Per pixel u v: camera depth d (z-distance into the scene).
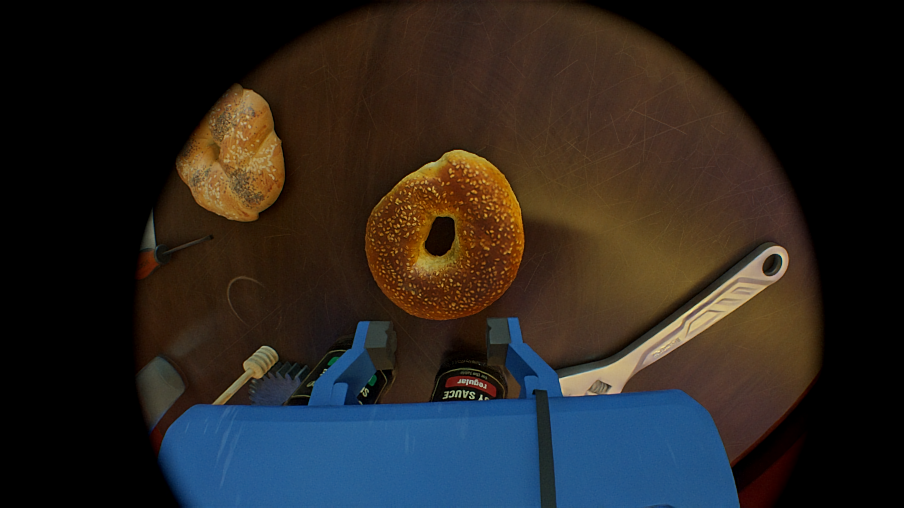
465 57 0.141
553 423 0.097
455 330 0.234
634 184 0.165
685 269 0.187
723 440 0.268
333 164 0.178
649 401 0.102
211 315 0.258
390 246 0.174
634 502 0.082
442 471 0.087
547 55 0.137
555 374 0.118
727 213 0.165
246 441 0.090
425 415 0.098
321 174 0.182
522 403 0.102
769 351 0.210
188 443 0.087
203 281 0.238
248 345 0.272
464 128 0.161
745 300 0.185
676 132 0.147
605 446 0.092
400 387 0.276
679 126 0.145
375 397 0.221
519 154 0.165
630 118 0.147
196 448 0.086
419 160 0.172
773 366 0.217
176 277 0.239
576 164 0.164
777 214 0.159
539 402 0.101
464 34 0.135
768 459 0.635
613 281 0.198
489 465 0.088
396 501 0.082
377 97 0.156
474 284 0.179
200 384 0.320
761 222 0.164
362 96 0.156
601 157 0.160
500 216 0.162
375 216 0.171
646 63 0.131
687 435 0.094
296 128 0.167
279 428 0.093
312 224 0.201
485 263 0.174
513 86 0.147
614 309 0.209
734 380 0.229
